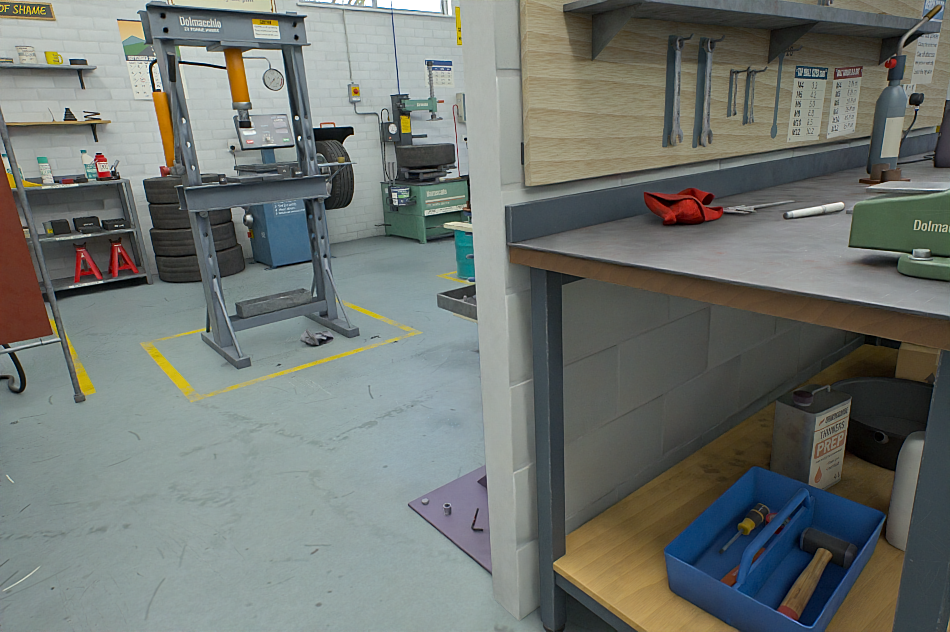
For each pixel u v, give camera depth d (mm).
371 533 1736
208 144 5424
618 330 1423
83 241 4981
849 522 1311
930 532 706
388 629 1402
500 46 1044
